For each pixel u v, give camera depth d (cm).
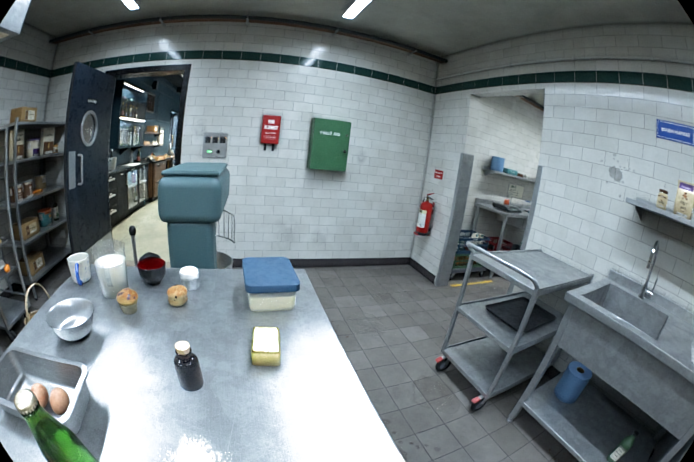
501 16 159.9
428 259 335.3
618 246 124.6
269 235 306.1
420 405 148.0
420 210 323.5
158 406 37.5
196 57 223.2
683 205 67.6
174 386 43.4
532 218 197.4
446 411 142.6
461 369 157.7
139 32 189.1
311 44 255.8
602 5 82.7
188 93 233.5
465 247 341.9
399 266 365.1
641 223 107.6
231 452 33.4
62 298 54.7
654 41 67.4
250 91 253.9
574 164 157.1
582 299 99.4
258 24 231.5
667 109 76.5
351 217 330.1
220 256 158.3
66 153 146.5
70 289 60.2
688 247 72.9
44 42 120.2
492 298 178.9
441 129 308.8
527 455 101.1
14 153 107.7
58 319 43.3
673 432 32.6
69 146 148.7
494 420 131.9
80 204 179.8
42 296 154.4
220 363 53.3
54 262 185.5
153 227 386.3
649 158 97.8
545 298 181.3
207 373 49.5
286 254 318.7
